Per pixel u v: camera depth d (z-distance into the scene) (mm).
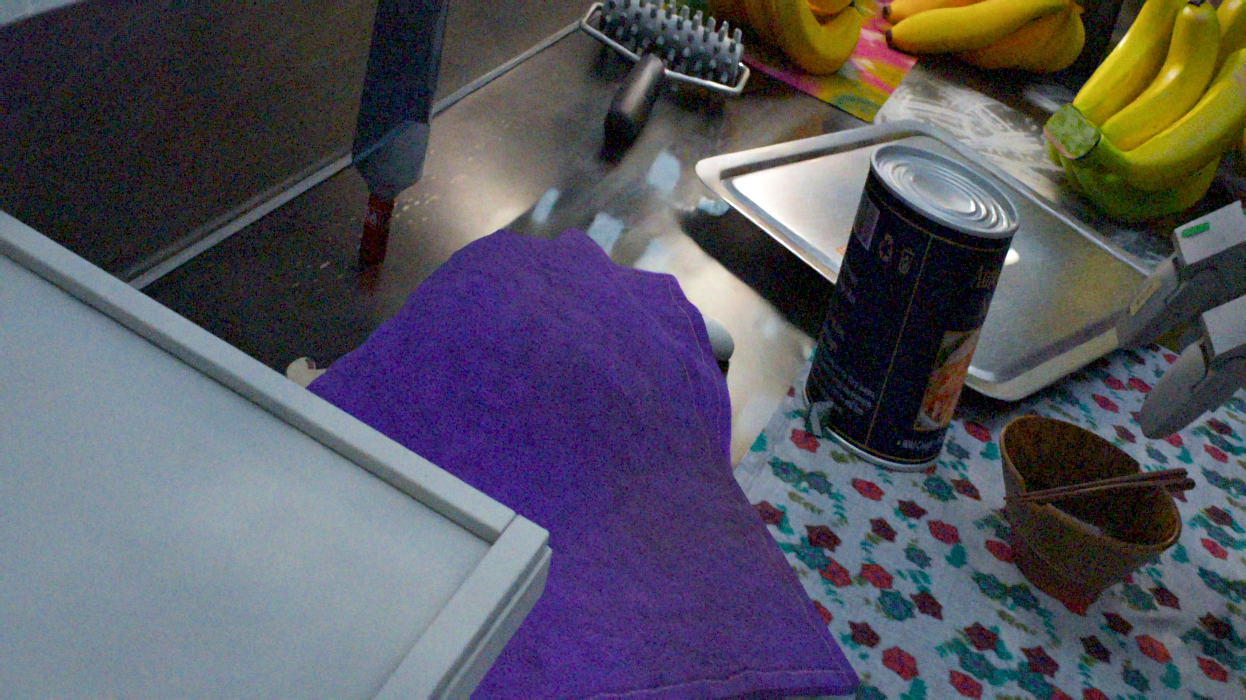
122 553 454
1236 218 733
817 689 632
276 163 822
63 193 653
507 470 674
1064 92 1495
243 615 449
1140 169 1181
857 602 701
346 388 668
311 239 813
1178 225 1279
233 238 789
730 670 619
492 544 512
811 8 1316
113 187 686
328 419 529
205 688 422
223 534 475
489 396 684
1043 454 793
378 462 520
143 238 723
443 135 969
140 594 443
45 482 469
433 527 510
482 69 1058
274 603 458
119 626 431
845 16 1310
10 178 616
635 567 656
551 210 931
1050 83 1505
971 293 771
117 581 445
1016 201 1137
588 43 1187
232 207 793
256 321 734
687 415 742
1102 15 1554
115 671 417
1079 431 797
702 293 905
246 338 720
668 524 688
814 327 915
